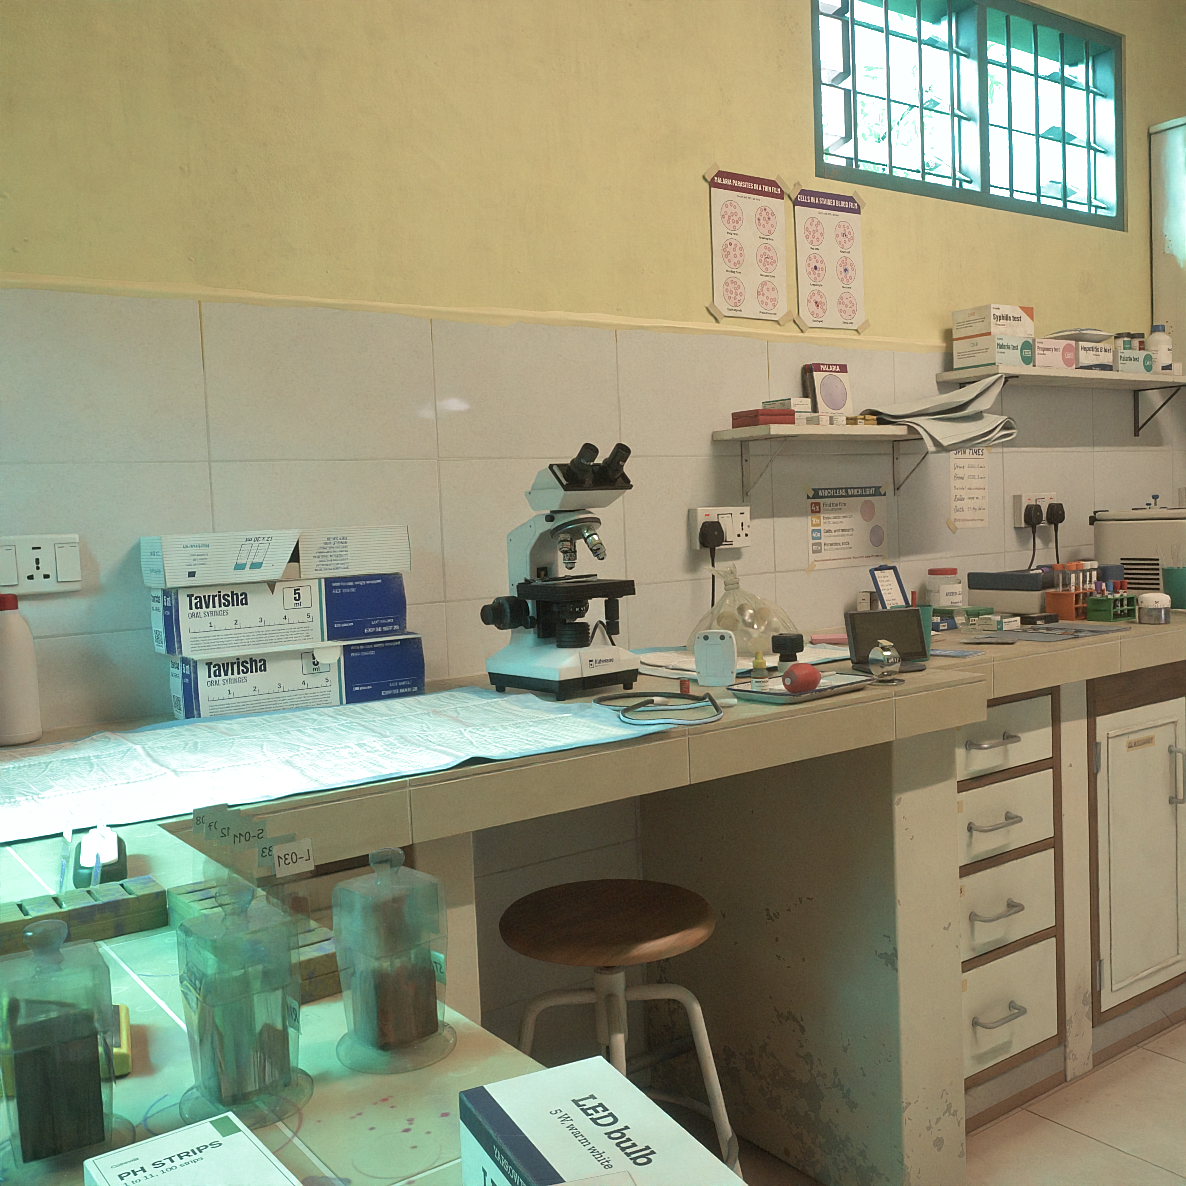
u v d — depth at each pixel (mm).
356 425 2049
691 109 2472
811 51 2664
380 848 1323
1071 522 3267
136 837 1134
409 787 1343
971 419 2704
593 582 1887
